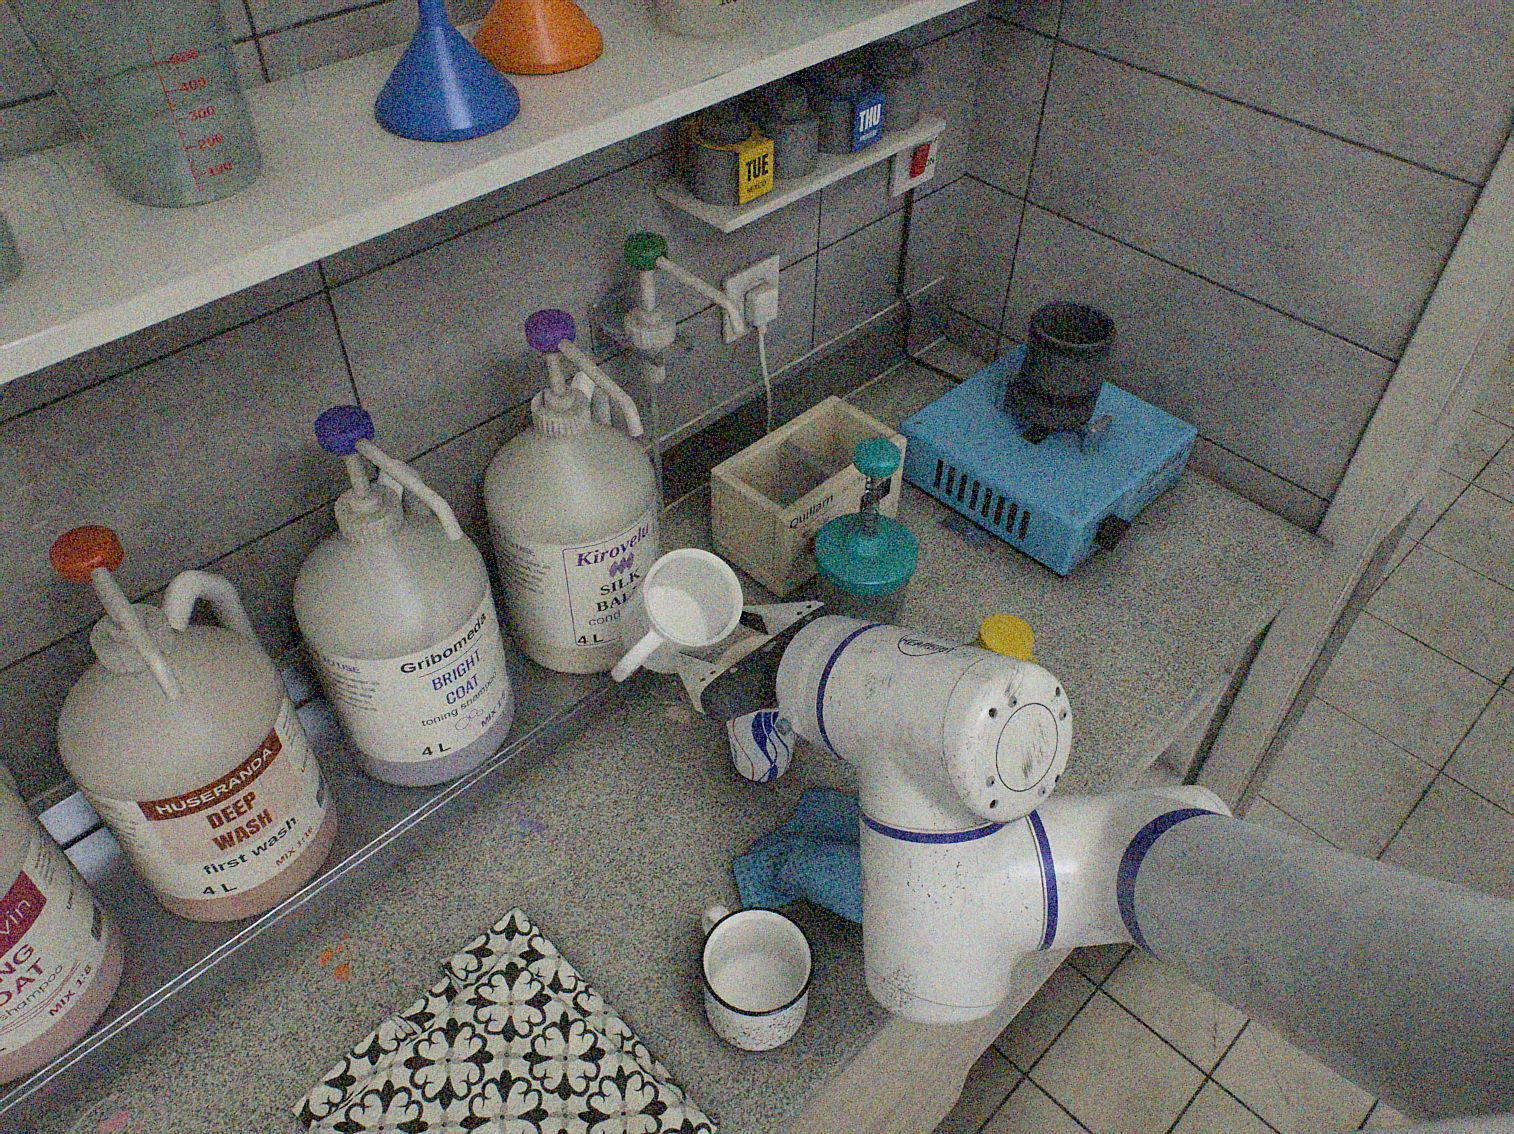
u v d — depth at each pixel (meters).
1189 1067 1.845
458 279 1.038
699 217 1.121
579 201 1.091
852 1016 0.971
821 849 1.001
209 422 0.935
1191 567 1.357
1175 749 1.737
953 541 1.379
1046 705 0.704
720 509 1.301
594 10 0.935
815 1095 0.939
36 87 0.729
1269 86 1.200
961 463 1.357
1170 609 1.308
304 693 1.136
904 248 1.508
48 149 0.747
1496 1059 0.393
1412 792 2.223
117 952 0.937
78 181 0.718
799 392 1.486
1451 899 0.471
